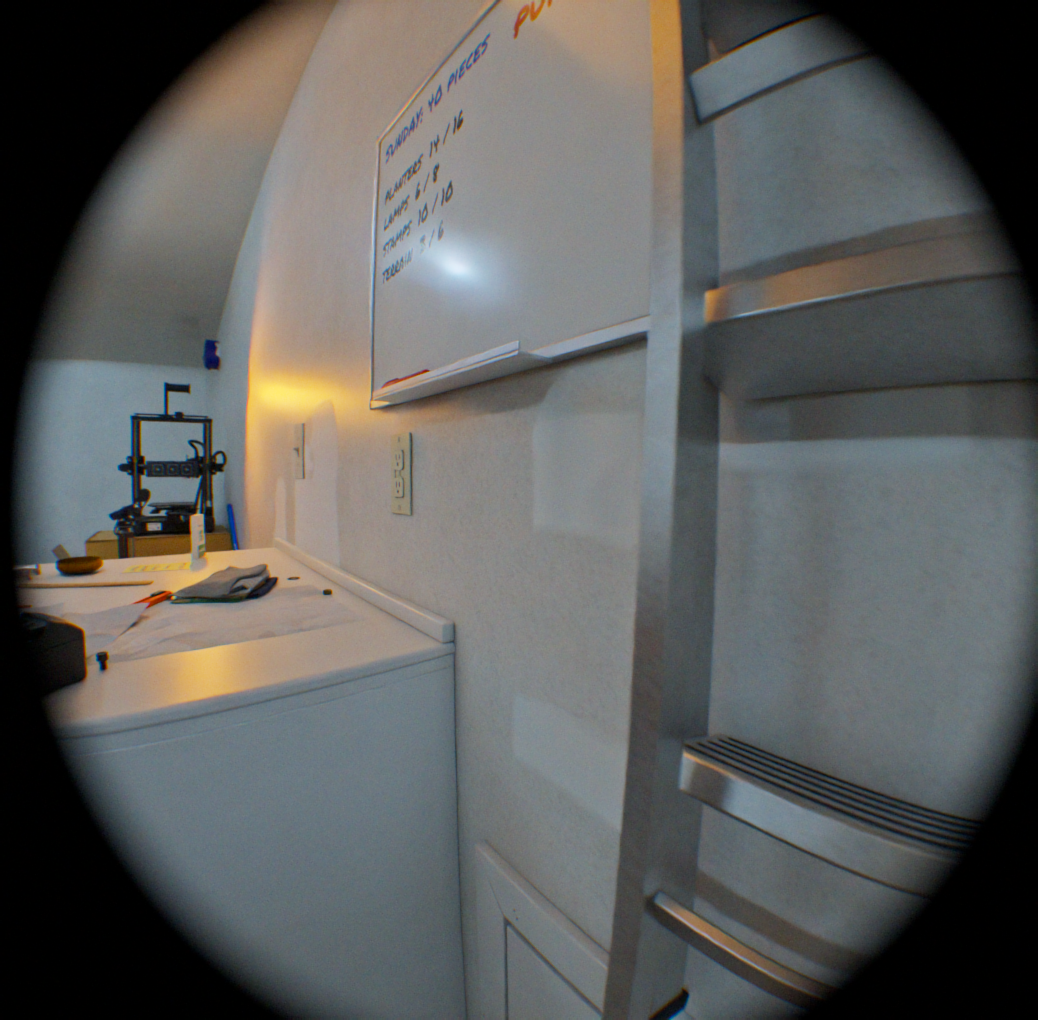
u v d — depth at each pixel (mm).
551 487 466
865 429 259
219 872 426
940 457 230
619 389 399
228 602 765
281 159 1449
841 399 268
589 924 441
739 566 323
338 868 516
